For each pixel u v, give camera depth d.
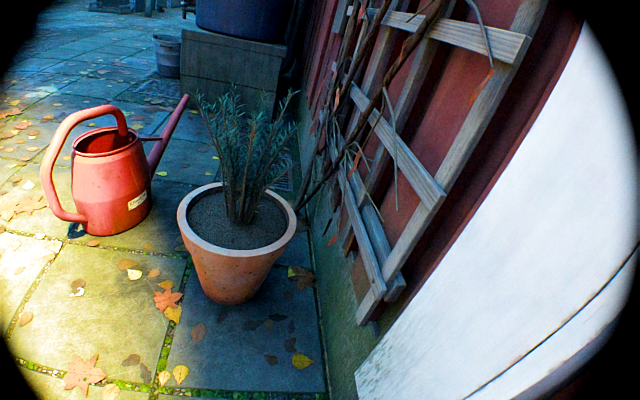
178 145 1.282
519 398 0.191
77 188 0.682
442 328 0.278
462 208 0.334
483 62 0.299
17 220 0.733
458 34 0.288
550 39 0.233
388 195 0.482
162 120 1.448
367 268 0.432
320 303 0.789
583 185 0.165
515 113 0.273
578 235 0.165
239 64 1.531
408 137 0.476
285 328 0.702
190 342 0.616
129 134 0.815
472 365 0.231
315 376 0.623
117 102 1.502
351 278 0.586
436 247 0.371
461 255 0.270
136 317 0.627
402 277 0.398
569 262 0.168
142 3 4.950
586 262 0.157
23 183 0.852
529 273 0.197
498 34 0.231
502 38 0.226
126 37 2.882
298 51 2.459
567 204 0.175
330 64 1.083
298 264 0.883
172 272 0.750
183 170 1.136
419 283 0.365
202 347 0.614
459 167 0.287
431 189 0.307
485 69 0.295
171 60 1.960
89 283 0.658
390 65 0.559
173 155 1.206
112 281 0.681
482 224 0.250
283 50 1.510
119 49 2.421
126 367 0.537
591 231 0.156
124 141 0.830
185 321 0.652
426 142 0.394
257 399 0.558
